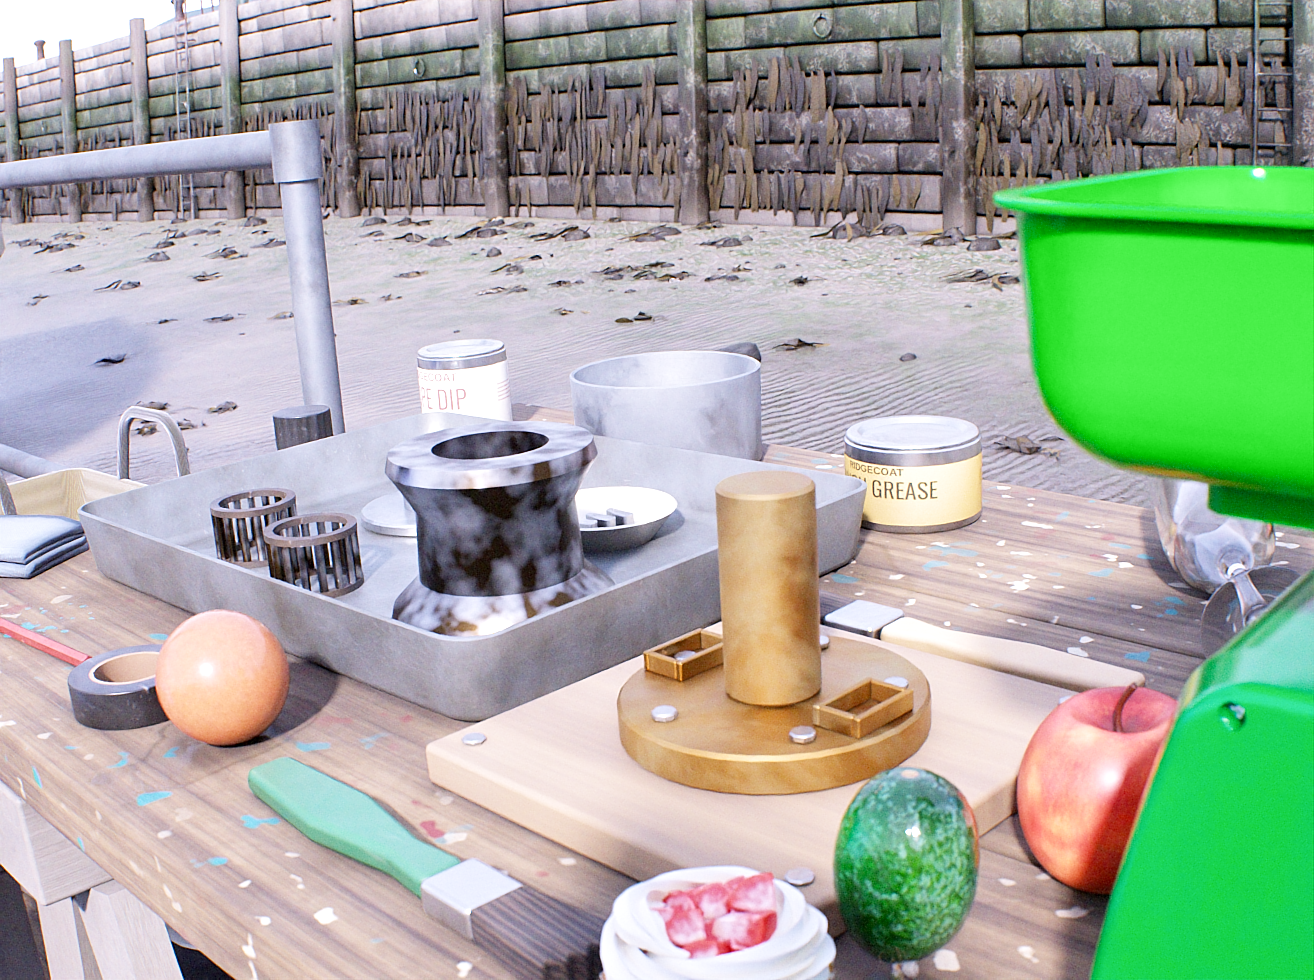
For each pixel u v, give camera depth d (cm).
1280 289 24.9
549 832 53.3
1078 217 27.2
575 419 103.5
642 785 53.6
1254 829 29.8
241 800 58.1
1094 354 28.0
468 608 71.3
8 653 76.3
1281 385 25.5
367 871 52.1
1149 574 76.7
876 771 52.7
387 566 85.8
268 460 98.2
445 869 49.6
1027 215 28.7
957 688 60.0
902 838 40.3
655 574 69.0
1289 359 25.2
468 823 55.3
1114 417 28.3
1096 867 45.3
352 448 103.1
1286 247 24.5
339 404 158.5
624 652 68.9
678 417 98.2
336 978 45.4
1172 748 30.8
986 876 48.9
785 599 54.4
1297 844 29.1
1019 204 28.0
